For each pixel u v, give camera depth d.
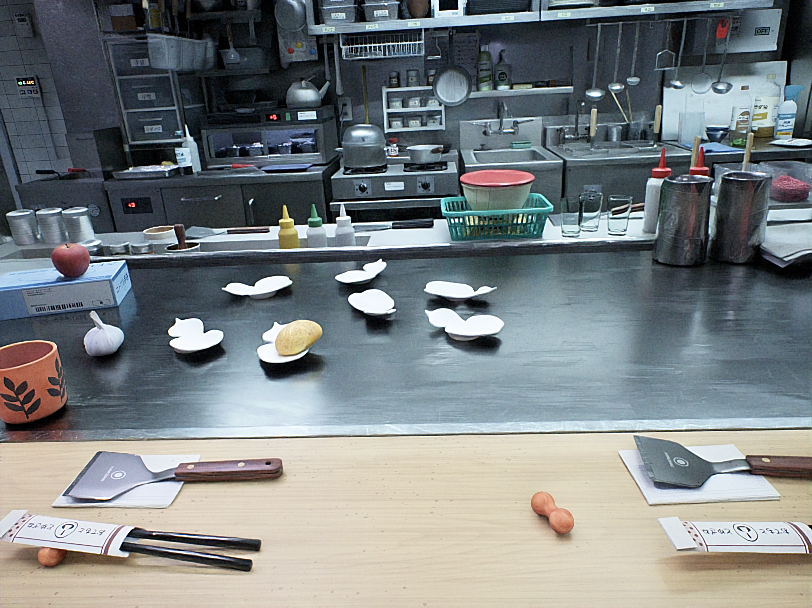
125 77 2.878
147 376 0.856
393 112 3.246
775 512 0.528
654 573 0.472
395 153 3.106
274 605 0.463
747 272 1.135
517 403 0.732
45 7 3.135
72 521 0.530
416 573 0.485
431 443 0.656
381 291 1.089
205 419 0.736
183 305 1.130
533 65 3.122
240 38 3.143
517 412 0.713
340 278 1.184
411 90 3.198
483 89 3.097
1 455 0.679
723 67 3.061
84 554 0.525
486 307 1.037
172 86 2.884
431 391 0.771
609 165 2.708
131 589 0.485
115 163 2.953
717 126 3.003
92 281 1.117
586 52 3.086
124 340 0.985
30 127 3.376
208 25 3.127
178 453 0.664
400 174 2.747
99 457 0.639
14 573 0.509
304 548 0.518
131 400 0.792
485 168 2.711
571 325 0.945
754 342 0.854
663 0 2.682
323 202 2.820
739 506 0.538
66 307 1.123
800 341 0.850
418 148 2.931
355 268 1.293
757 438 0.632
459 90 2.922
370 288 1.164
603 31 3.045
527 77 3.145
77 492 0.586
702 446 0.619
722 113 3.073
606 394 0.741
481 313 1.013
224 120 2.892
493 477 0.595
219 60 3.190
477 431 0.669
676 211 1.162
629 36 3.047
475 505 0.558
